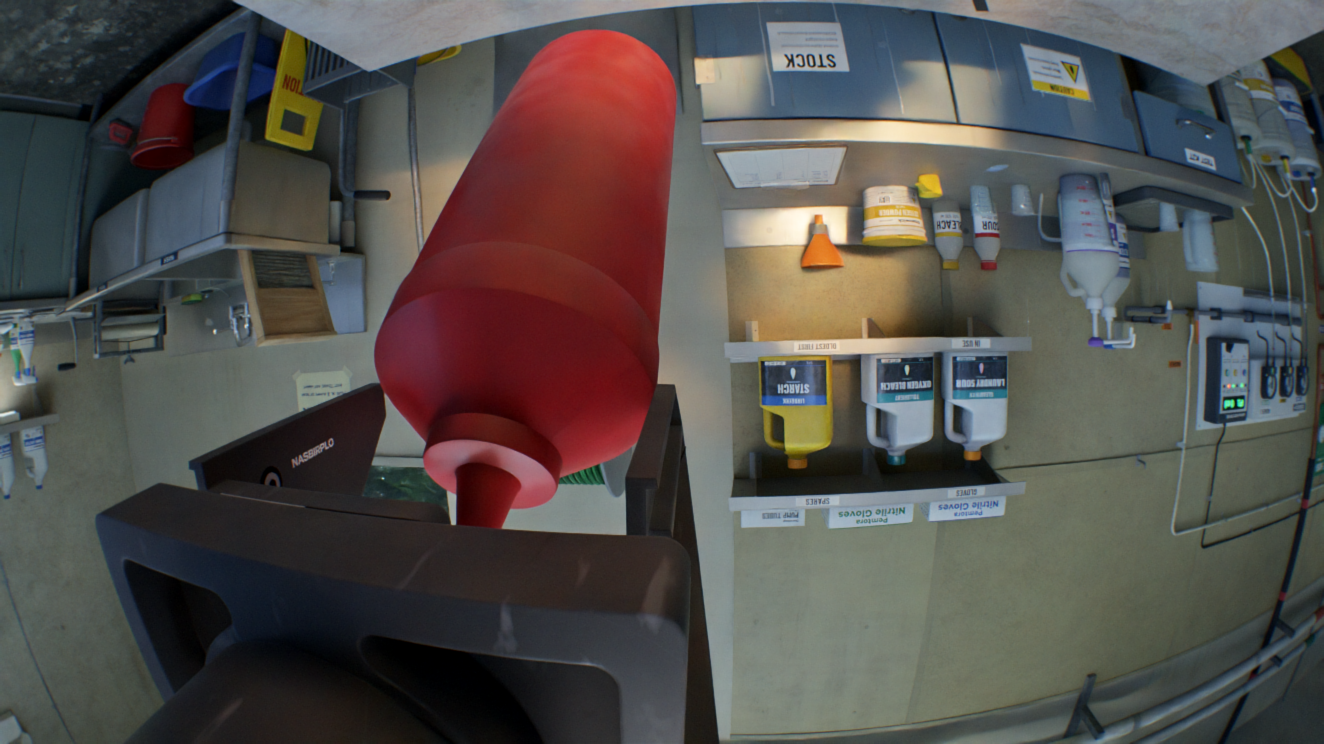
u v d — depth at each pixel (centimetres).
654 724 5.8
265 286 130.4
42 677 118.1
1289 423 112.3
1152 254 126.0
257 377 187.8
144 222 124.1
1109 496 137.8
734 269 153.1
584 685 7.4
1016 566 146.4
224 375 191.8
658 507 10.3
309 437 12.8
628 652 5.7
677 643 5.6
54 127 109.9
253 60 118.8
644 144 19.6
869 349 123.4
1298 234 94.7
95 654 162.8
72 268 133.0
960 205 132.4
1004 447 144.1
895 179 110.9
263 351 185.9
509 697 7.5
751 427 157.0
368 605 5.9
